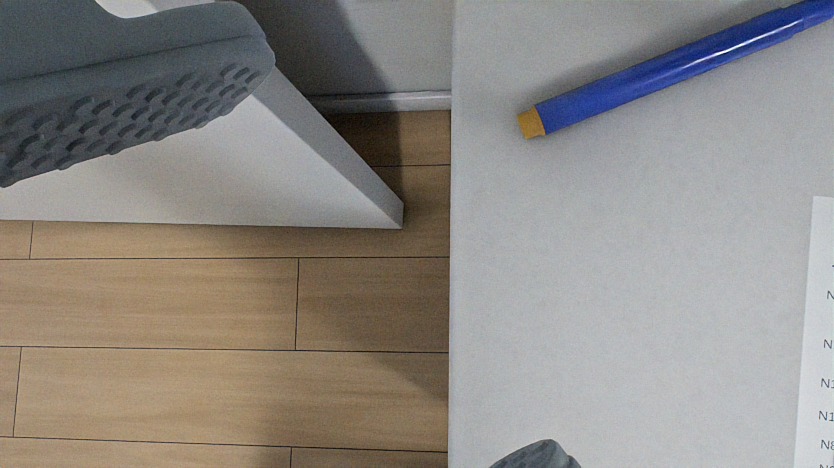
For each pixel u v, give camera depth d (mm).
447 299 1192
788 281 306
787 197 311
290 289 1234
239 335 1235
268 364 1220
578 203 324
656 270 315
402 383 1183
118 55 100
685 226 316
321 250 1235
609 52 332
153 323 1261
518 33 339
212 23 115
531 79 335
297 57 1065
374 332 1202
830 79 316
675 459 303
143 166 872
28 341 1291
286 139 731
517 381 317
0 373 1290
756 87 320
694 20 328
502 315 322
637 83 315
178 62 107
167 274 1270
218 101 126
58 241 1310
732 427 301
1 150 93
